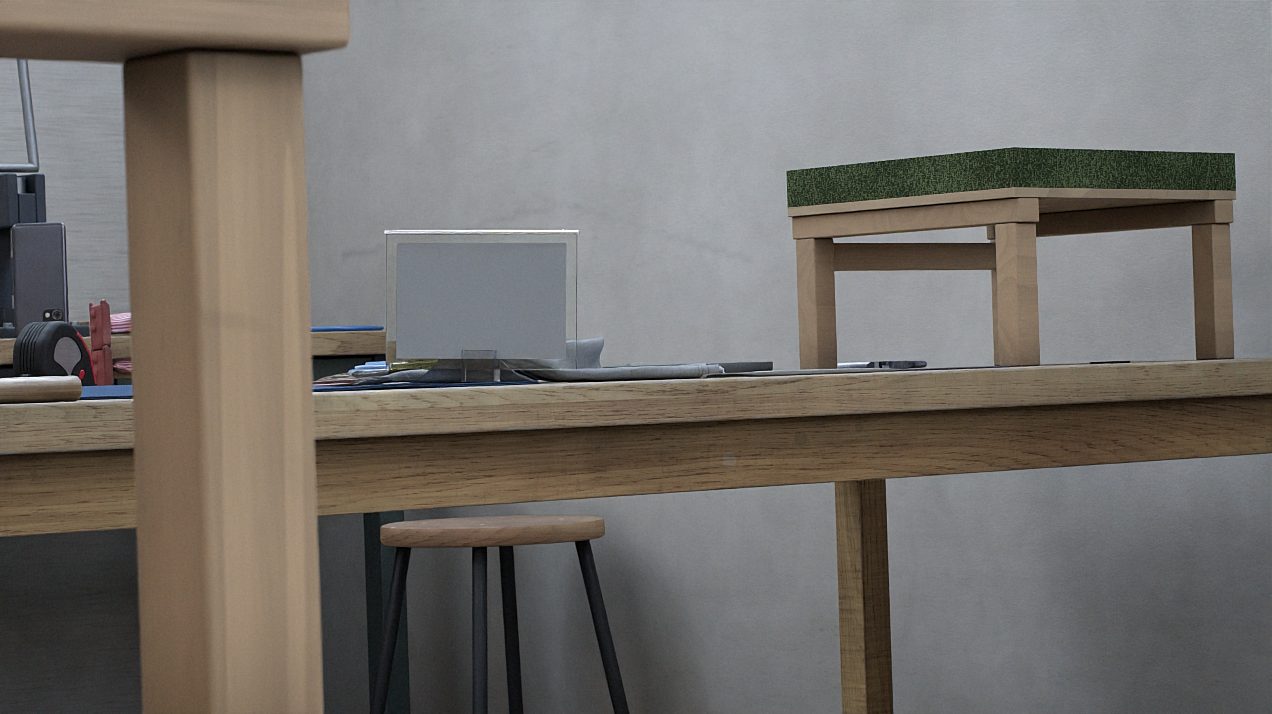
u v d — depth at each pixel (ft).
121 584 17.097
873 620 12.493
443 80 16.142
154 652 3.449
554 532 14.382
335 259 16.940
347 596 16.925
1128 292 12.591
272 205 3.427
